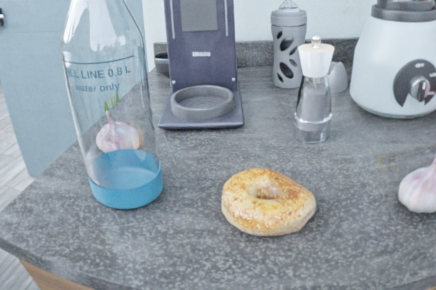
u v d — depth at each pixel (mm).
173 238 243
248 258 212
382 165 312
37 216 254
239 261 210
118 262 207
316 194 288
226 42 552
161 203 297
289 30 578
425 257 156
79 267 194
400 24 406
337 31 724
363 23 709
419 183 217
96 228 250
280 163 358
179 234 248
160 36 805
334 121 445
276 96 567
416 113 386
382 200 252
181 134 452
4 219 236
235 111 485
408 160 306
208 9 543
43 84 1425
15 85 1444
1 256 872
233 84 563
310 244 217
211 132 454
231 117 466
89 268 195
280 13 588
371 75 433
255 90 605
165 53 745
